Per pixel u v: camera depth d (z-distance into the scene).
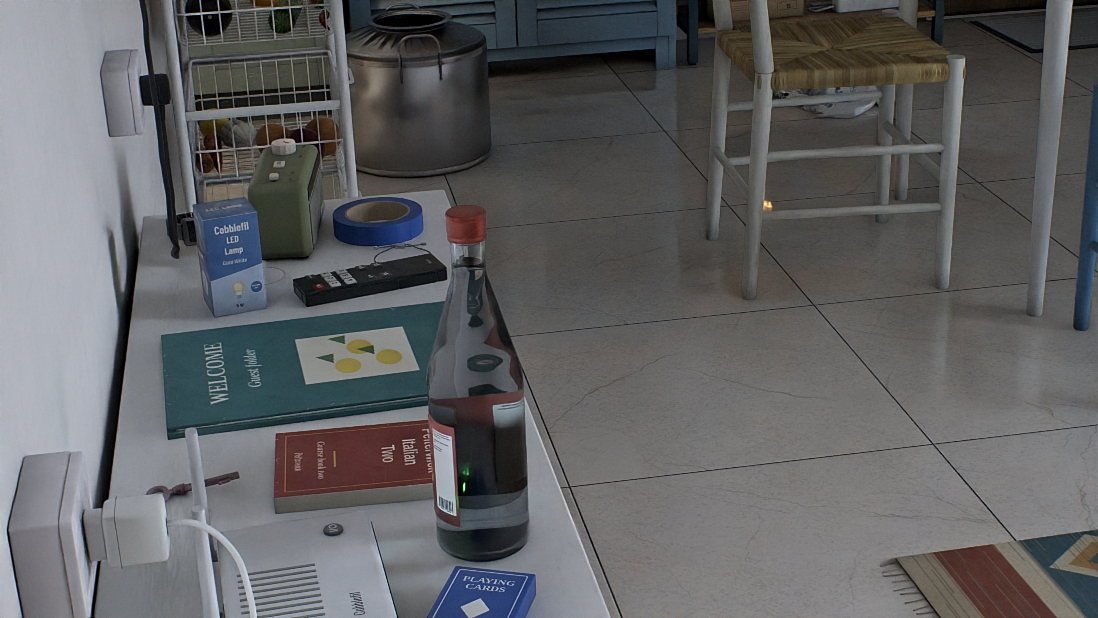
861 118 4.416
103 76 1.936
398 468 1.494
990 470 2.641
